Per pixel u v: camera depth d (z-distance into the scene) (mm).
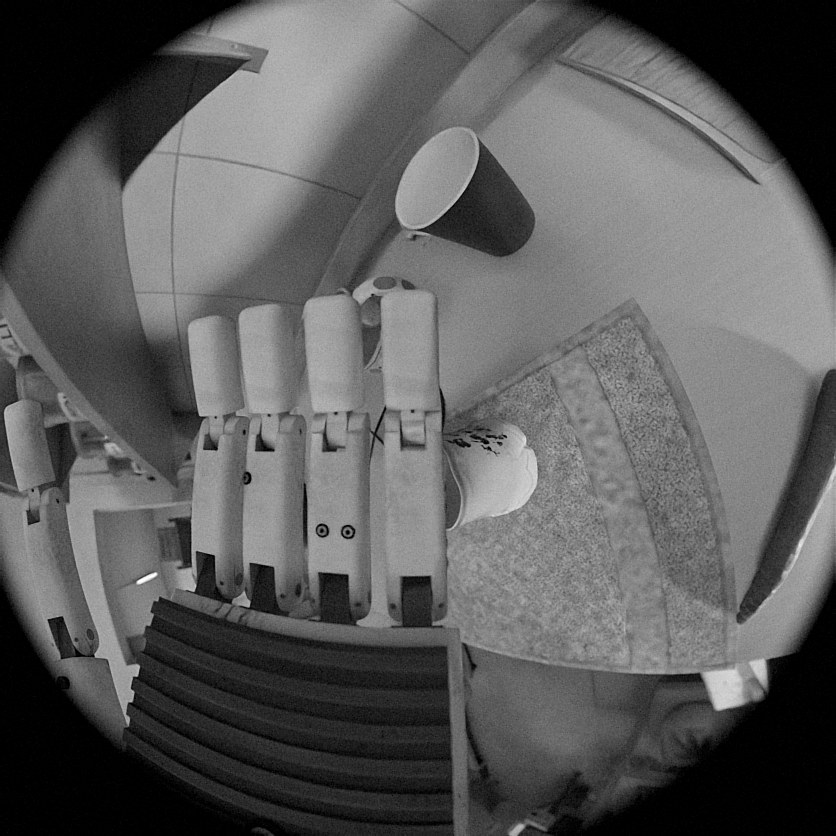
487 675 1271
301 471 73
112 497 1037
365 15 89
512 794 902
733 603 81
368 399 429
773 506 75
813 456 50
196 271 327
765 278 71
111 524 2128
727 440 103
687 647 98
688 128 73
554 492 200
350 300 61
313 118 193
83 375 166
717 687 225
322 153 241
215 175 209
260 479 64
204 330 61
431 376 65
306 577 4588
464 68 153
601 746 612
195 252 296
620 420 159
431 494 63
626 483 155
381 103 196
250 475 64
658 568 130
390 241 369
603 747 601
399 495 63
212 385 65
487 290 245
